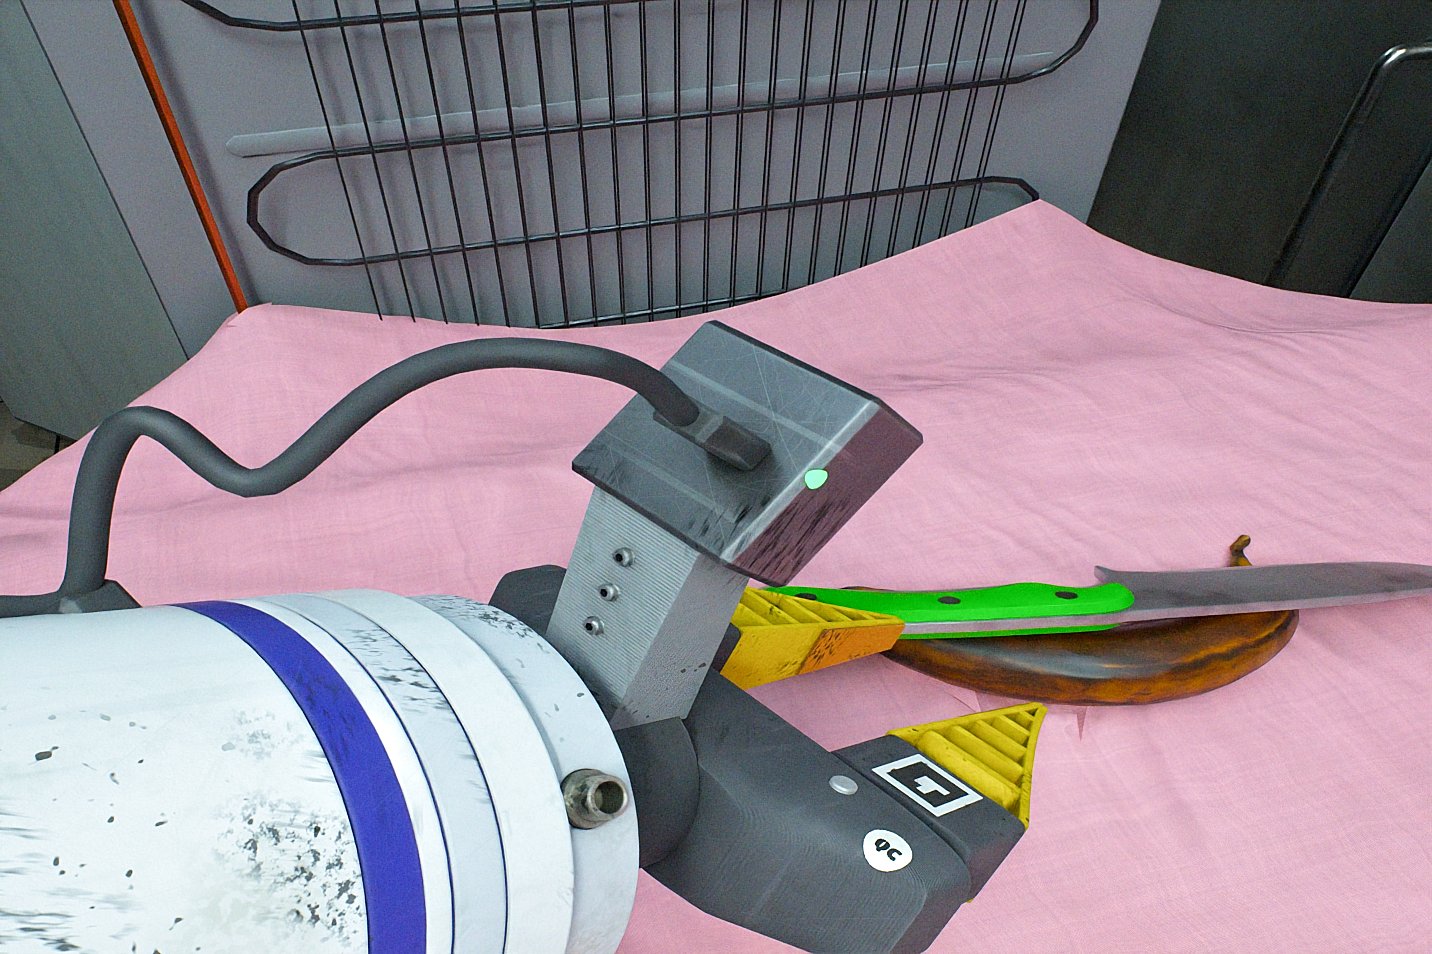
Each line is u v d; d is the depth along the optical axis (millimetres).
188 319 628
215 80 534
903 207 721
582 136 586
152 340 1290
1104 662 400
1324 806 393
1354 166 1104
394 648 185
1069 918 360
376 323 633
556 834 179
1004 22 638
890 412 200
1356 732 416
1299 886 370
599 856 188
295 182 585
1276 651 420
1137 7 657
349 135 572
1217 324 658
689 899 239
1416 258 1063
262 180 555
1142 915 361
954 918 359
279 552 471
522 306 691
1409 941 357
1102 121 715
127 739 147
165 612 181
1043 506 504
